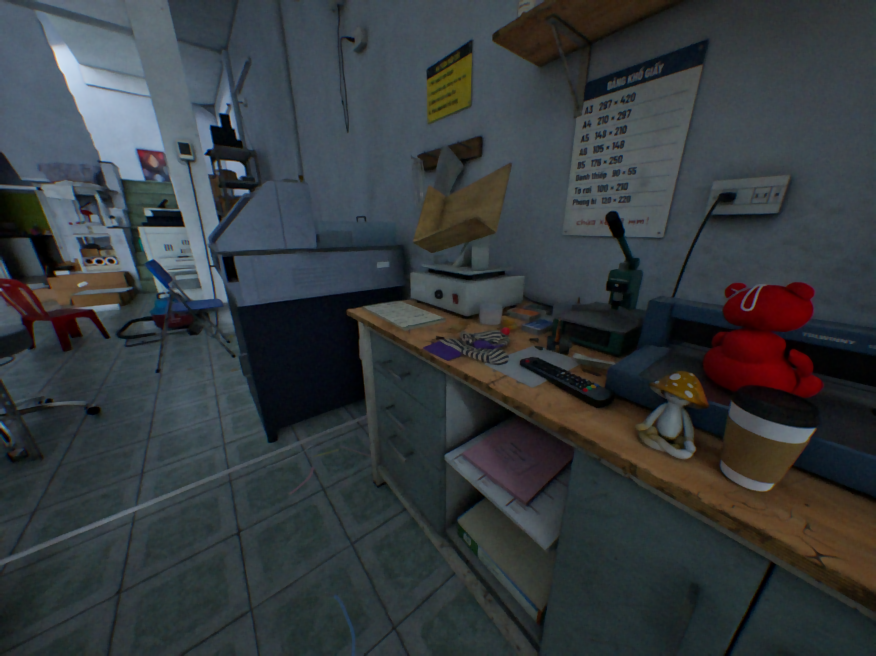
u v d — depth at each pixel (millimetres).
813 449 341
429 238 1042
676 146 742
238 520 1135
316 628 832
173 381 2140
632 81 783
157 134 6254
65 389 2027
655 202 798
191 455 1454
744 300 397
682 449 382
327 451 1485
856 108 544
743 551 346
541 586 746
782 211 635
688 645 417
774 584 331
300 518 1144
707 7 659
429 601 894
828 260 602
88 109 5635
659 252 817
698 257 756
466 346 694
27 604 882
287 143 2951
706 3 659
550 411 472
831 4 542
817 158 587
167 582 937
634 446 398
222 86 5364
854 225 570
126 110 5919
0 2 3496
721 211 681
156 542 1055
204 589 920
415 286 1105
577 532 526
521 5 798
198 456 1448
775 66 604
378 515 1158
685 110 716
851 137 554
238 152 4288
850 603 278
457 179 1349
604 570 499
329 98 2175
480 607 880
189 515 1153
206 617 854
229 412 1789
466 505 999
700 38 677
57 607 875
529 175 1071
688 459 376
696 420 422
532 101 1007
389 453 1149
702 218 735
